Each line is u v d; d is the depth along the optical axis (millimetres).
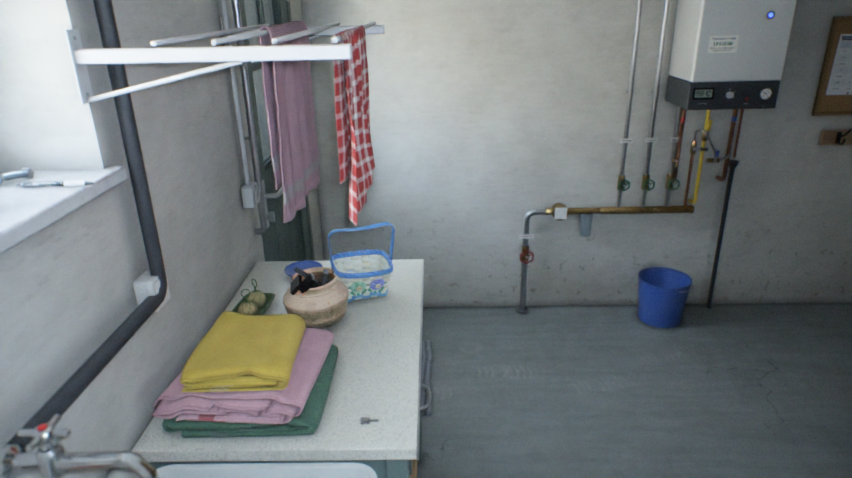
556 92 3156
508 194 3364
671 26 3029
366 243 3486
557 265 3518
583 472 2349
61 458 848
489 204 3387
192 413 1284
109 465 846
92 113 1152
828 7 2987
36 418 924
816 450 2437
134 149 1221
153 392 1381
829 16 3002
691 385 2853
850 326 3321
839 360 3021
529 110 3192
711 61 2799
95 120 1161
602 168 3301
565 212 3296
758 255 3475
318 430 1312
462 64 3112
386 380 1478
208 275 1723
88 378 1039
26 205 980
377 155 3294
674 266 3508
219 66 1098
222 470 1186
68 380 1019
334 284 1693
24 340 953
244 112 2076
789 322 3374
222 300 1833
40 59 1113
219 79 1838
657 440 2508
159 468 1189
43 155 1179
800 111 3173
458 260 3516
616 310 3542
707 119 3125
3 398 906
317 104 3198
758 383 2857
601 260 3502
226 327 1482
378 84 3155
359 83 1333
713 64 2803
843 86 3110
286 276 2052
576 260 3504
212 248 1757
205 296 1699
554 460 2412
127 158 1228
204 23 1725
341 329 1712
